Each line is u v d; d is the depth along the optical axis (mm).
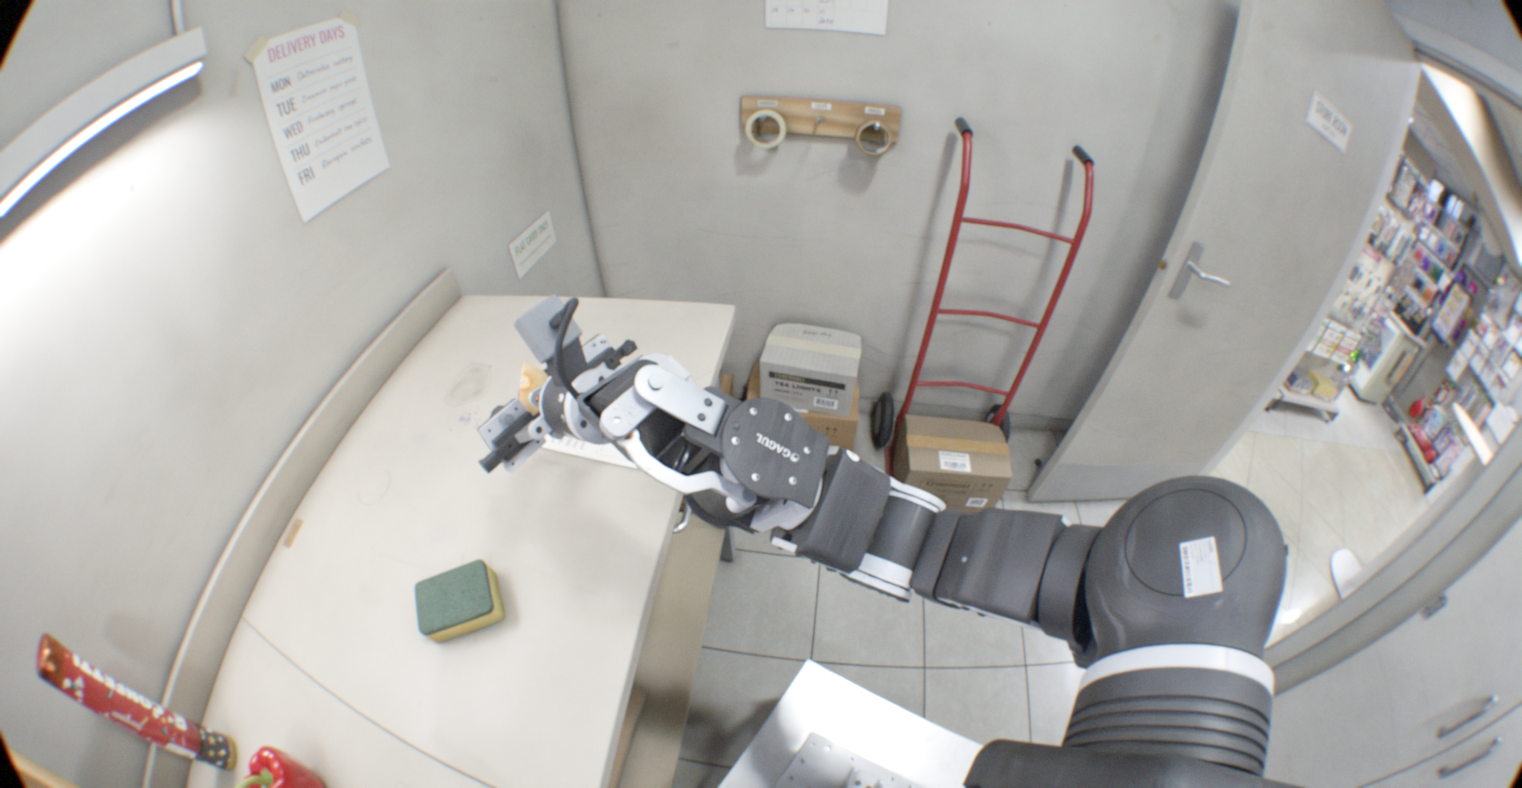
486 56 733
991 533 253
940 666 1154
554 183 1150
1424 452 1237
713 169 1242
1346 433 1707
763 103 1073
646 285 1562
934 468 1382
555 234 1212
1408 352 1390
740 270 1478
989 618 1247
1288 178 572
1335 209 559
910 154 1133
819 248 1386
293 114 355
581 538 483
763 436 285
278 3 235
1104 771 88
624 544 481
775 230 1362
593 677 376
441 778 278
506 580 439
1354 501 1313
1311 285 738
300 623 350
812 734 666
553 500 516
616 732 350
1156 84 800
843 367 1409
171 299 238
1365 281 1241
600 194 1328
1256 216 671
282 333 439
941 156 1120
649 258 1483
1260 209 655
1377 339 1683
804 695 725
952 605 274
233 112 253
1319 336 1589
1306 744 344
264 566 387
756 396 1575
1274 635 983
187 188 223
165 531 230
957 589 253
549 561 460
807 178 1230
